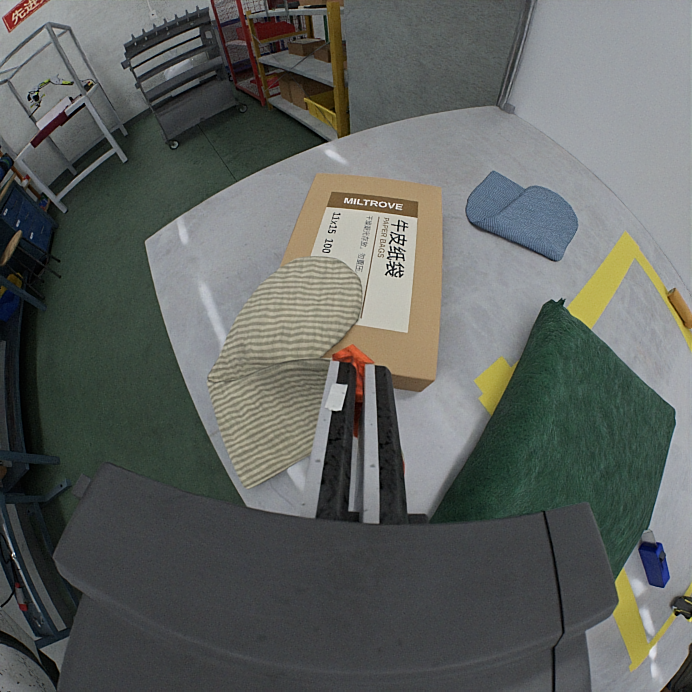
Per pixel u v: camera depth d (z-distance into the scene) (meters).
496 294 0.247
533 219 0.272
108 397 1.041
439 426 0.211
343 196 0.235
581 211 0.289
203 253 0.279
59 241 1.521
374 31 0.571
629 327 0.228
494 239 0.269
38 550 0.681
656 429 0.158
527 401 0.177
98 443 0.965
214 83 1.530
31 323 1.249
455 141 0.337
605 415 0.171
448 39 0.430
